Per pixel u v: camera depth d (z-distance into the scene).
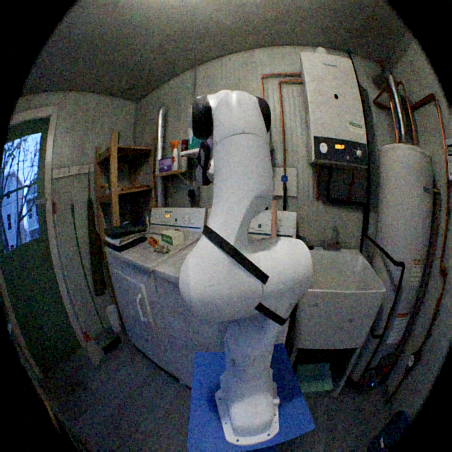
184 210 1.406
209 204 1.458
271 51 0.985
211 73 1.224
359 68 0.696
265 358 0.277
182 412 0.787
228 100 0.263
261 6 0.548
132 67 0.960
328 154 0.792
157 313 0.872
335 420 0.544
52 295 0.713
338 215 1.057
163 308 0.817
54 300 0.733
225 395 0.303
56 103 0.534
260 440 0.219
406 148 0.398
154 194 1.638
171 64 1.136
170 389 0.958
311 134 0.823
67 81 0.510
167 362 0.981
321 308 0.668
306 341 0.736
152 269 0.817
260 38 0.887
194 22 0.683
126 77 1.061
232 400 0.280
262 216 1.140
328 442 0.407
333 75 0.659
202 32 0.805
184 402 0.872
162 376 1.059
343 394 0.713
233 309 0.235
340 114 0.710
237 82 1.161
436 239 0.323
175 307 0.770
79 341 0.942
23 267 0.356
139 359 1.160
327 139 0.776
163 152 1.527
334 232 1.028
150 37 0.698
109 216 1.518
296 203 1.176
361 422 0.388
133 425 0.544
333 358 1.050
